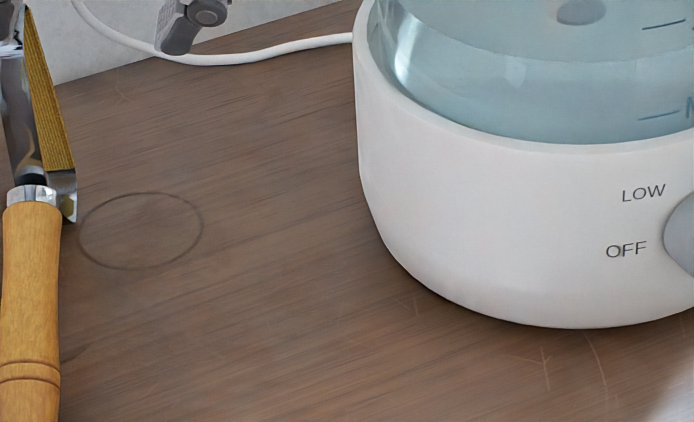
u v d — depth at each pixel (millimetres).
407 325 798
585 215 738
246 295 819
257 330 801
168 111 934
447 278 784
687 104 730
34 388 739
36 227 774
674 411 749
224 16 711
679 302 777
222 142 911
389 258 834
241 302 816
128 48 997
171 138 916
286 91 943
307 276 827
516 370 773
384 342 791
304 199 872
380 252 838
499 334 791
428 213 770
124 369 786
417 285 819
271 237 850
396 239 799
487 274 767
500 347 784
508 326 795
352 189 876
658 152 724
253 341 795
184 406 766
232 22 1018
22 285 761
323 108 929
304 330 799
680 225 736
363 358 783
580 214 738
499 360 778
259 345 793
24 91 760
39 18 964
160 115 932
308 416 758
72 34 978
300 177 885
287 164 894
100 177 893
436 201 762
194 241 851
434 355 783
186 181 887
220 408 764
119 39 952
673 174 732
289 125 919
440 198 760
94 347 798
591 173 726
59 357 794
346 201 869
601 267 753
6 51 751
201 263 838
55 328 760
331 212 863
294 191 877
